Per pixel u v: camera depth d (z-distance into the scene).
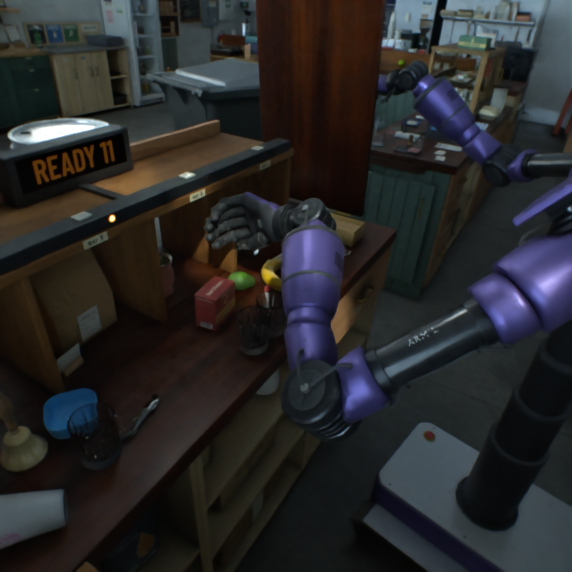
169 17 7.895
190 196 1.111
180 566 1.094
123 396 0.971
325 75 1.561
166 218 1.456
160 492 0.827
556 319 0.638
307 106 1.664
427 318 2.831
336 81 1.553
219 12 8.851
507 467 1.277
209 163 1.311
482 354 2.566
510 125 4.465
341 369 0.732
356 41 1.443
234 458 1.200
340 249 0.970
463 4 6.293
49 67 5.915
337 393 0.715
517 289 0.646
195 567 1.223
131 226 0.977
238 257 1.506
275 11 1.522
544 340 1.155
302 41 1.534
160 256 1.273
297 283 0.894
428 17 7.340
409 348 0.708
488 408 2.222
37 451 0.827
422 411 2.185
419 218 2.647
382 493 1.548
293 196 1.937
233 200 1.213
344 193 1.793
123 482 0.803
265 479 1.440
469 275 3.310
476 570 1.383
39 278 0.977
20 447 0.800
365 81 1.502
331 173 1.772
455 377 2.396
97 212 0.920
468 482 1.460
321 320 0.858
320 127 1.685
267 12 1.538
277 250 1.562
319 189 1.845
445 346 0.690
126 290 1.204
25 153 0.957
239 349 1.117
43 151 0.990
